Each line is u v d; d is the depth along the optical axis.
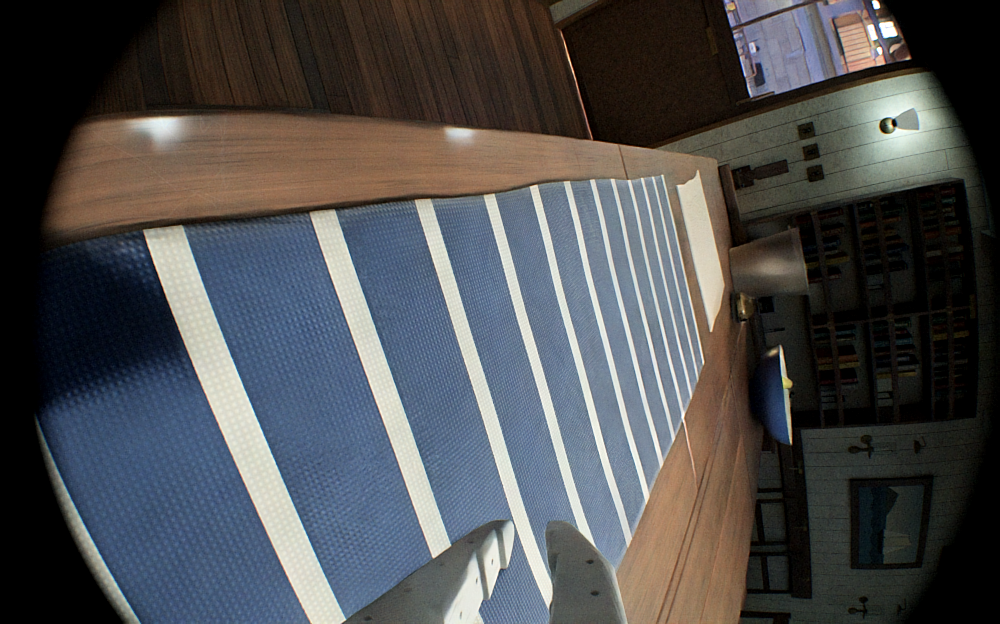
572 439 0.315
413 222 0.210
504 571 0.233
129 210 0.116
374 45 1.357
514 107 2.061
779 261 1.088
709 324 0.799
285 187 0.161
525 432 0.267
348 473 0.166
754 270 1.132
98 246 0.105
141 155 0.119
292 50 1.101
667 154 0.719
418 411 0.199
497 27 2.036
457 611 0.083
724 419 0.822
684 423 0.580
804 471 2.710
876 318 2.075
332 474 0.160
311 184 0.170
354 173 0.189
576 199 0.373
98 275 0.105
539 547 0.263
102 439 0.101
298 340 0.155
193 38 0.874
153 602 0.103
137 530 0.105
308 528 0.149
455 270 0.231
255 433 0.139
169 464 0.116
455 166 0.248
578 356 0.340
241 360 0.137
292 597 0.139
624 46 2.531
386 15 1.416
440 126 0.242
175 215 0.127
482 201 0.260
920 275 1.979
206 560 0.119
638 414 0.431
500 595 0.227
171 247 0.123
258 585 0.130
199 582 0.116
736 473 0.874
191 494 0.119
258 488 0.137
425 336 0.208
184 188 0.130
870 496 2.522
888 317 2.042
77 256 0.100
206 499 0.123
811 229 2.252
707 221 0.947
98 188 0.108
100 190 0.108
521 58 2.195
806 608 3.014
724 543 0.715
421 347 0.205
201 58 0.892
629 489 0.386
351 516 0.164
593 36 2.601
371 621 0.073
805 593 2.959
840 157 2.104
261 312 0.145
